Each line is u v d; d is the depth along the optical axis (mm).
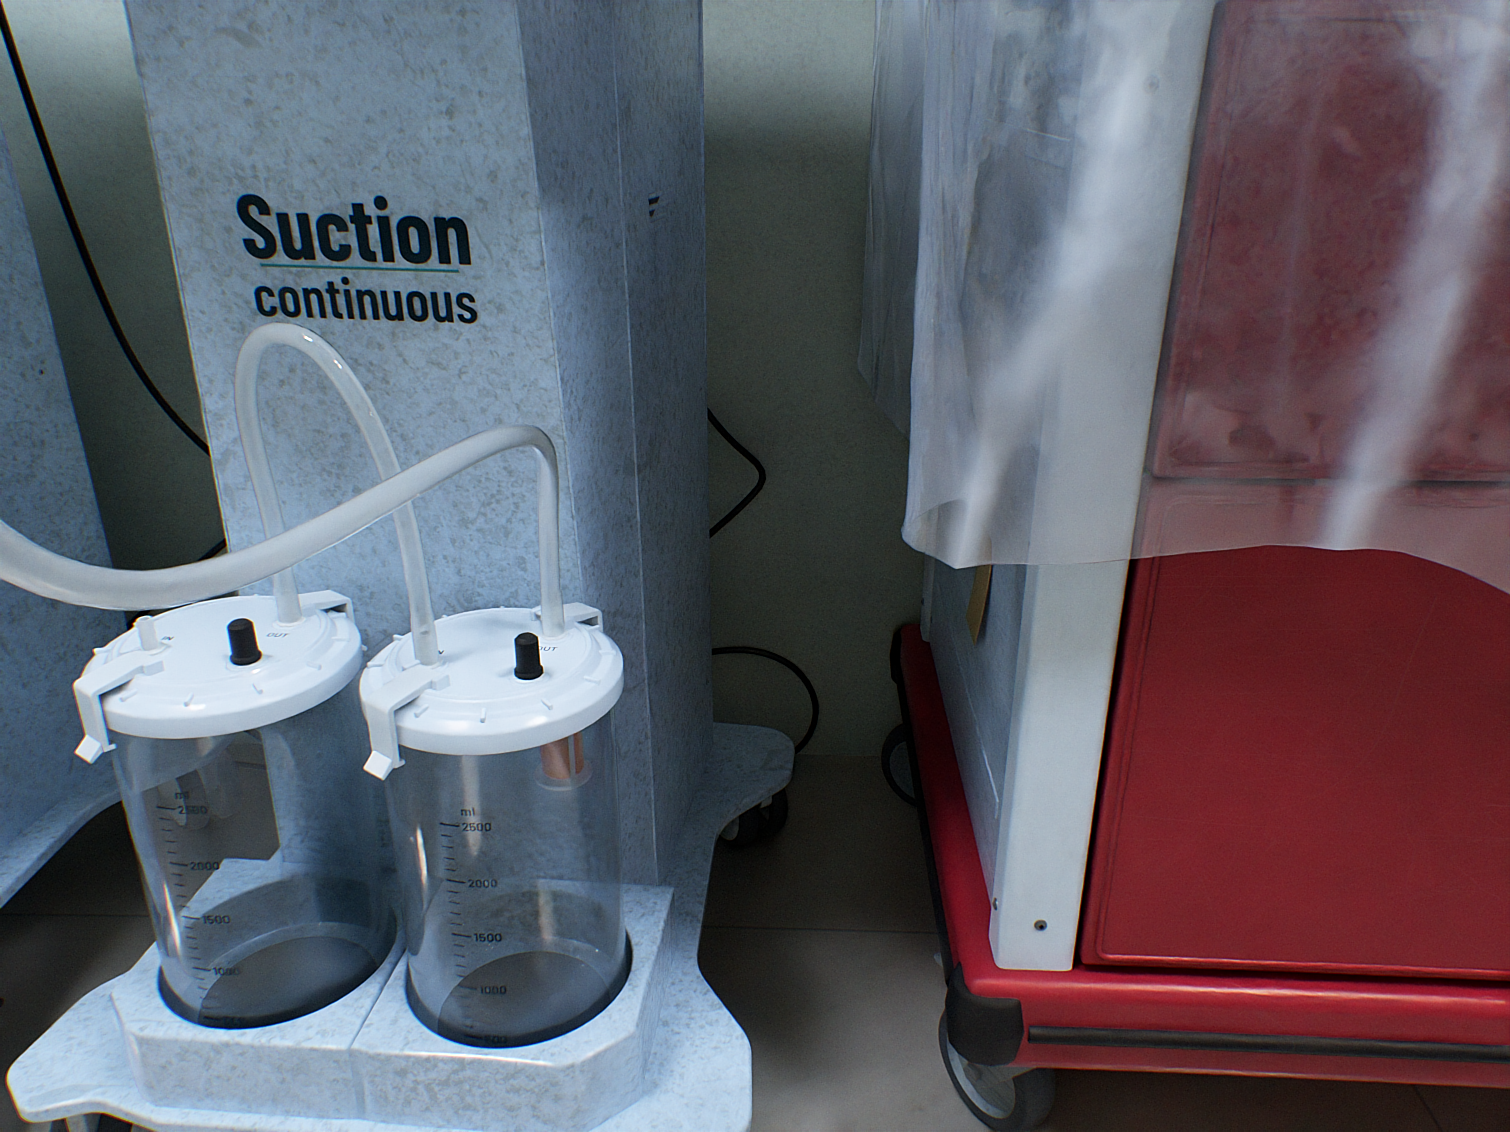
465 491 714
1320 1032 720
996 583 778
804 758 1310
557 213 658
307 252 659
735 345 1136
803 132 1058
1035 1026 725
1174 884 697
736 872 1123
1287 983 721
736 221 1090
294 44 613
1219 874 693
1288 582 618
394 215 646
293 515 734
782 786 1063
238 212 653
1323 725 651
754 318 1125
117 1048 770
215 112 632
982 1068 831
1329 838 680
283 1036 702
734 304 1120
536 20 616
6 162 930
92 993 814
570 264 679
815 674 1277
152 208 1103
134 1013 720
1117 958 717
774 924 1055
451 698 620
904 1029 942
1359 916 701
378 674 657
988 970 727
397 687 623
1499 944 706
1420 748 655
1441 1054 717
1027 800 679
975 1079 833
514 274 653
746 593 1241
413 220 645
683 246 859
